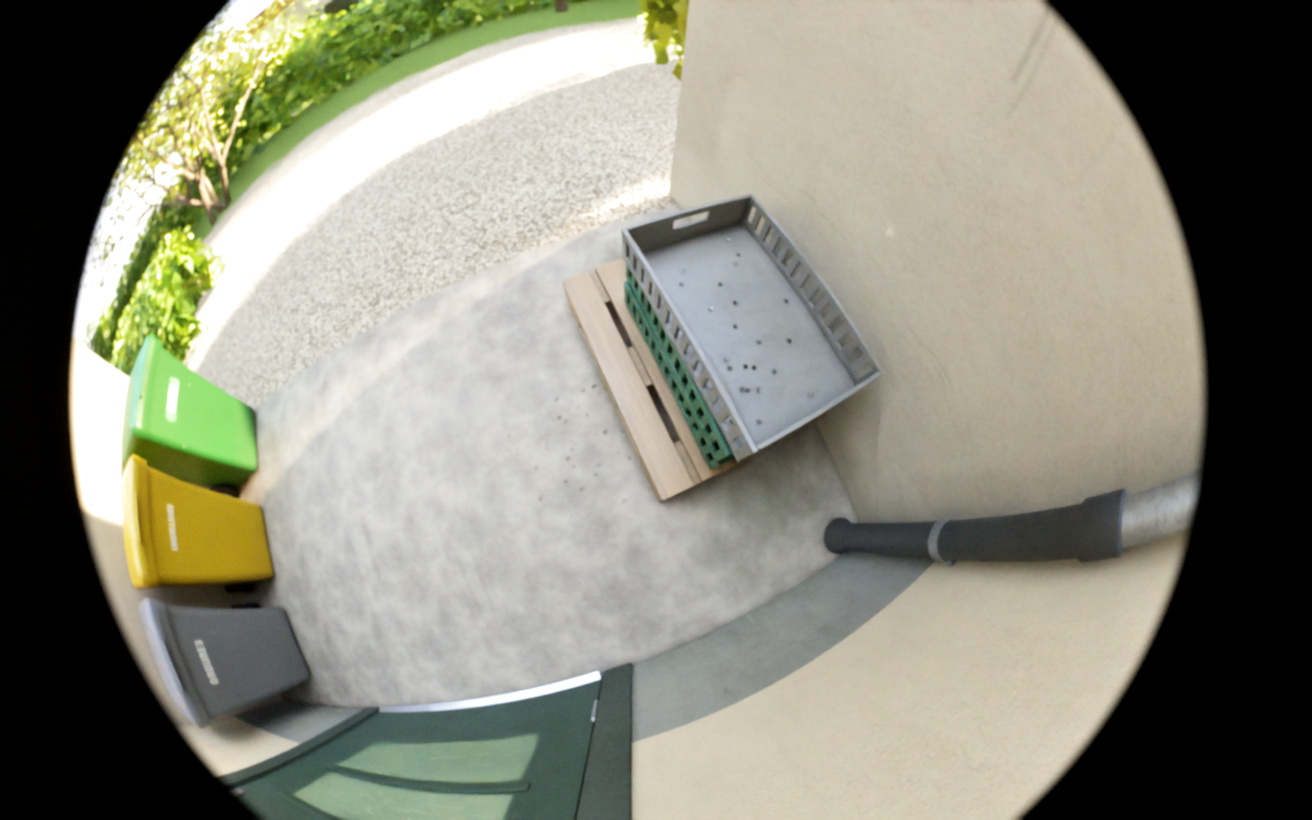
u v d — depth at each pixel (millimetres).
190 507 497
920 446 708
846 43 368
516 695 856
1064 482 293
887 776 168
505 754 509
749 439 651
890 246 594
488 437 1148
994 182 290
